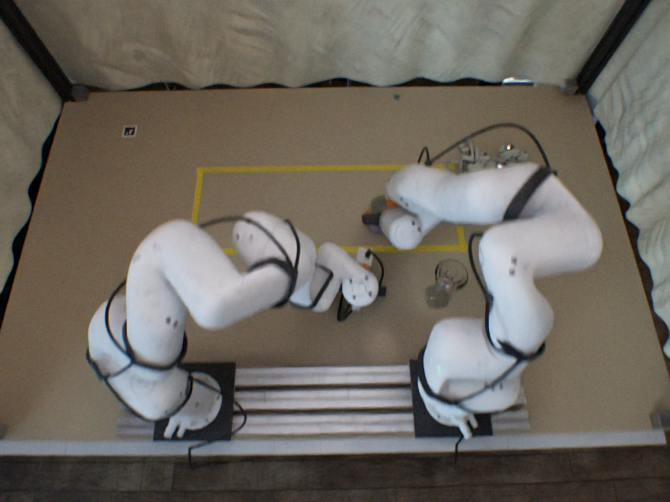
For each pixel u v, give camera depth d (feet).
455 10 4.102
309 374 3.575
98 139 4.618
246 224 2.261
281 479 5.478
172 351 2.285
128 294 2.068
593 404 3.579
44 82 4.500
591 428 3.508
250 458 5.572
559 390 3.624
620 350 3.750
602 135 6.147
